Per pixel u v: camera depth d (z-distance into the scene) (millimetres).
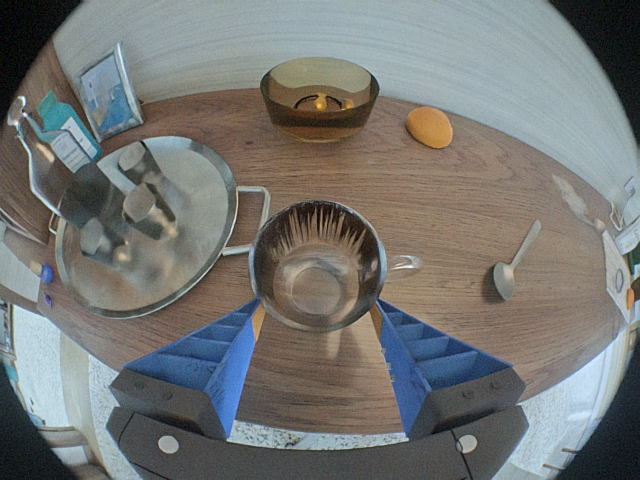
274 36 262
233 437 803
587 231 261
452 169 286
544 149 332
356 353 205
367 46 268
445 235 249
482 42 198
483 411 50
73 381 760
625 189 212
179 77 319
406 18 208
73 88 244
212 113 322
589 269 230
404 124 314
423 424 58
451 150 300
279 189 267
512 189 280
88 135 249
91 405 727
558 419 642
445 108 343
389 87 332
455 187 274
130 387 53
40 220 253
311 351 205
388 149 293
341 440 816
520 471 119
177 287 219
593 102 135
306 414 182
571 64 113
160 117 328
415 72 293
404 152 292
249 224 250
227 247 224
